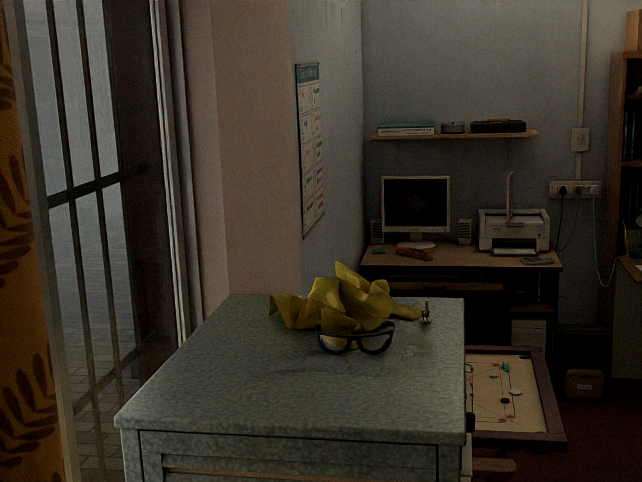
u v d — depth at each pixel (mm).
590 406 3903
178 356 1330
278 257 2292
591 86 4048
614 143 3880
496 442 2364
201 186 1753
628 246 4021
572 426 3705
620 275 3925
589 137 4110
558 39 4022
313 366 1265
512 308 3879
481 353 3067
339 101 3436
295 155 2522
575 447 3510
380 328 1428
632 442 3535
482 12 4056
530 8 4010
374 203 4399
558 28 4009
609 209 4000
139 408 1135
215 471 1121
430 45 4141
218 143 1722
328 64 3144
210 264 1795
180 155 1732
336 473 1078
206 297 1816
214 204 1758
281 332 1427
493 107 4160
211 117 1711
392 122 4273
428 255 3944
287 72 2399
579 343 3904
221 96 1736
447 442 1031
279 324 1470
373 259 4014
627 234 4008
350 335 1297
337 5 3367
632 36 3771
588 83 4047
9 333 631
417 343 1348
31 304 641
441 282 3897
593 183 4133
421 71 4181
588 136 4086
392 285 3940
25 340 640
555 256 3939
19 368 640
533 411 2565
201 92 1702
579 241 4248
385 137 4071
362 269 3960
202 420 1092
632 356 4012
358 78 4074
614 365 4040
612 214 3921
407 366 1251
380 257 4048
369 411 1098
